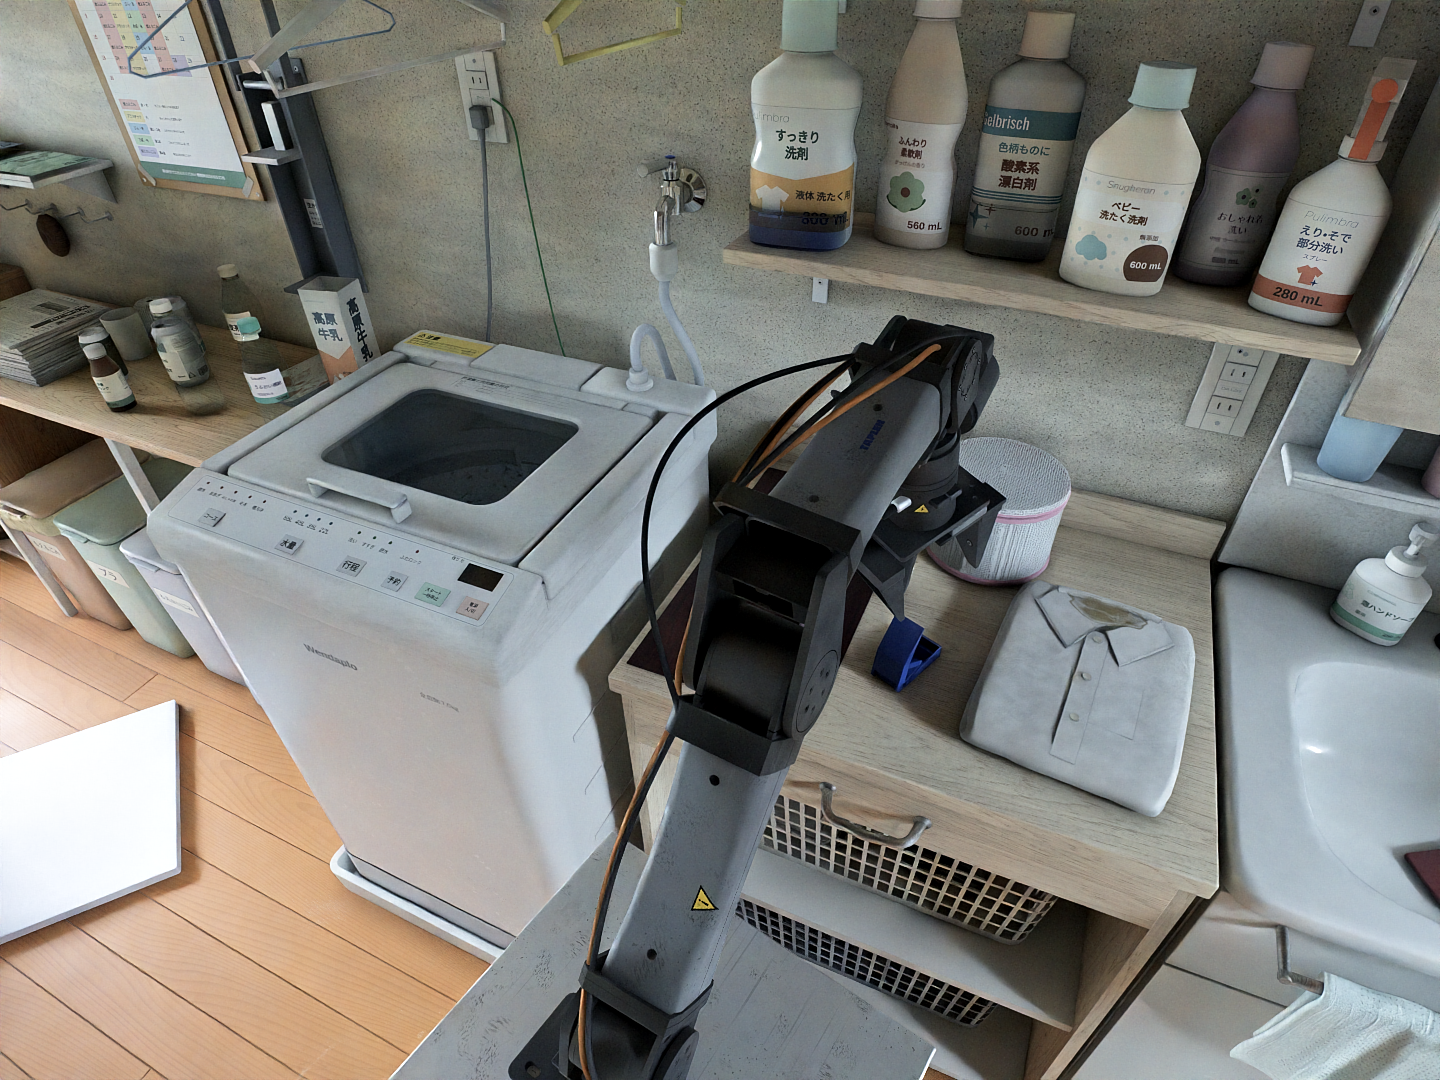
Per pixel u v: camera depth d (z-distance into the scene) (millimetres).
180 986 1415
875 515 492
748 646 473
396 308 1479
